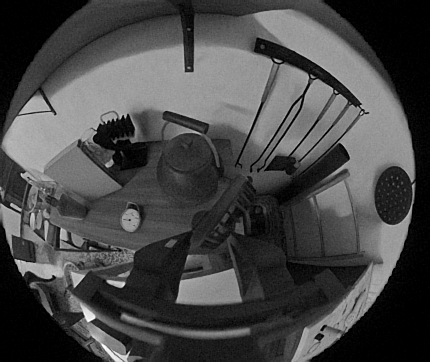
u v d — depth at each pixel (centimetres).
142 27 11.2
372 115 16.8
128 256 88.2
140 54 17.2
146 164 38.1
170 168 24.2
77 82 16.1
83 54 10.3
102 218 29.1
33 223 24.0
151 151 40.4
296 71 20.3
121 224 28.1
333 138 41.3
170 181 25.6
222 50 18.8
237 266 8.7
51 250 62.6
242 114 36.1
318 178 54.5
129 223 28.8
